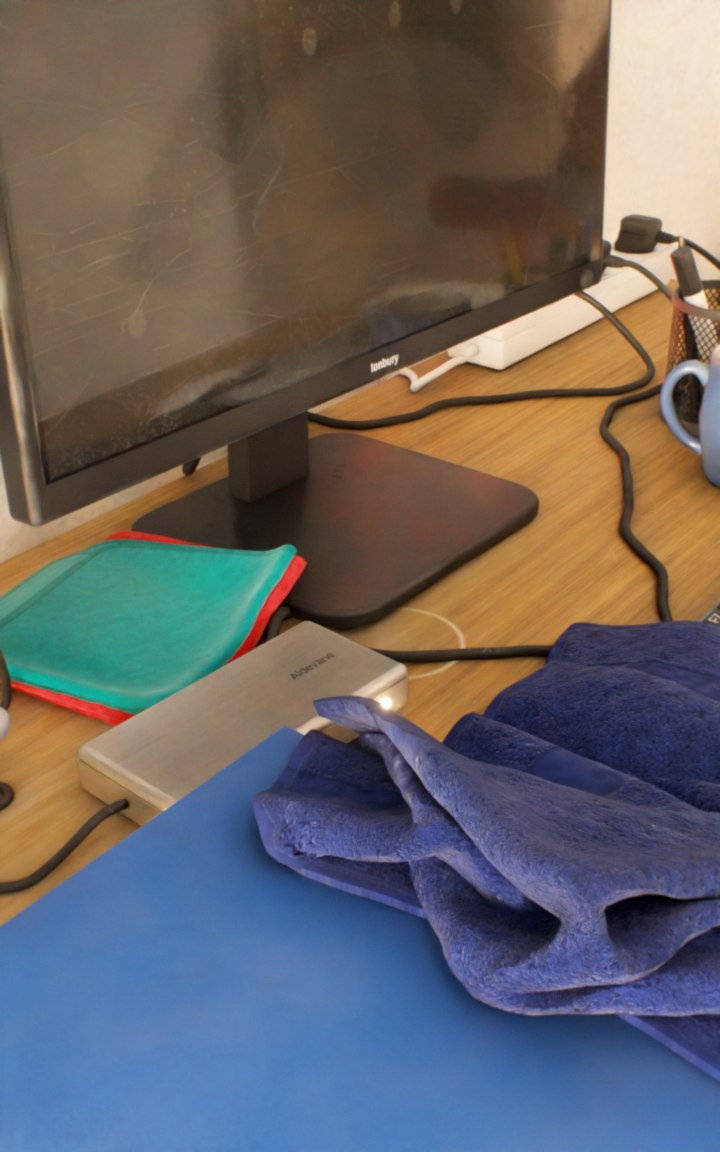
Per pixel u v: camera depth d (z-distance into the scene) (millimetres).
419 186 811
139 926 510
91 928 509
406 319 832
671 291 1349
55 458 639
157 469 694
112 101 615
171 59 636
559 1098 443
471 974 467
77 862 616
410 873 530
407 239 814
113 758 637
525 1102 441
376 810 558
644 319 1274
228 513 885
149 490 1011
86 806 650
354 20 730
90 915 515
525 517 897
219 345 708
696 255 1660
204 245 682
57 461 640
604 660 740
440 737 700
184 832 557
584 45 918
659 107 1468
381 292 806
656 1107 440
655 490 955
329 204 750
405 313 830
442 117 812
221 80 664
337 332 782
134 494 1000
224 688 688
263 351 736
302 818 527
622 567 858
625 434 1040
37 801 653
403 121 784
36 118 585
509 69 855
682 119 1520
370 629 792
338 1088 446
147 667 730
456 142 829
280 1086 447
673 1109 439
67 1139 428
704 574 850
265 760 599
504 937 474
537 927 490
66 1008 475
